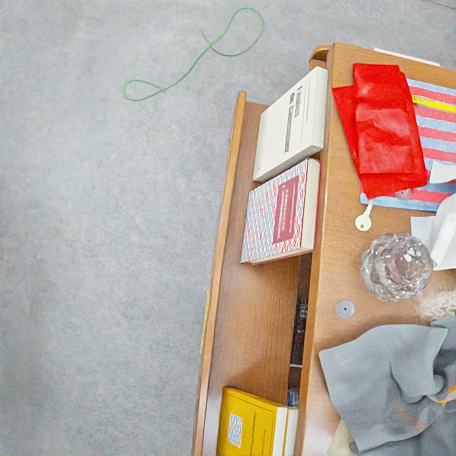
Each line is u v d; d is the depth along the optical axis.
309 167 0.721
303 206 0.687
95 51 1.662
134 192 1.474
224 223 0.815
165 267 1.391
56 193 1.404
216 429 0.678
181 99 1.659
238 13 1.878
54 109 1.527
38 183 1.401
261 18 1.891
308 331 0.608
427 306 0.633
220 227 0.811
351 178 0.700
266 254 0.744
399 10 2.086
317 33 1.920
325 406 0.538
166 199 1.490
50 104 1.531
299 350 1.166
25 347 1.147
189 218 1.481
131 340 1.257
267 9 1.918
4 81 1.520
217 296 0.754
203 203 1.514
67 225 1.368
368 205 0.682
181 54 1.738
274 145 0.862
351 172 0.705
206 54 1.762
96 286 1.307
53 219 1.364
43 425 1.036
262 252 0.760
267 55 1.819
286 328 0.796
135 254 1.386
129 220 1.430
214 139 1.622
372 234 0.668
